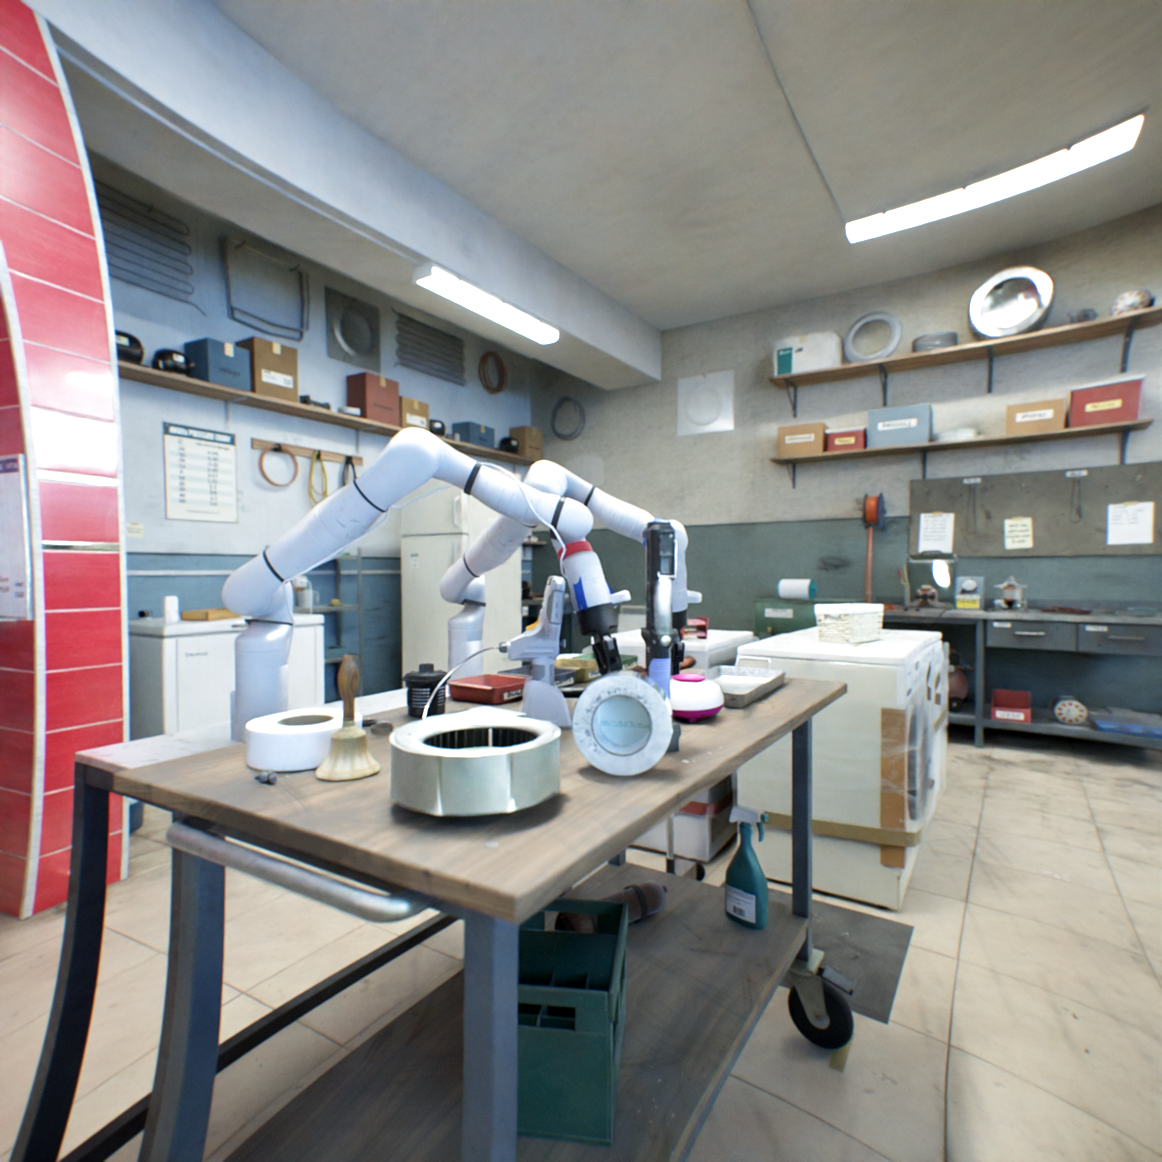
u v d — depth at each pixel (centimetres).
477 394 637.6
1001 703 461.2
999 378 486.9
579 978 130.3
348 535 125.5
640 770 91.2
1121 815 328.9
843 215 426.7
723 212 421.1
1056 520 470.5
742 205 413.4
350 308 514.7
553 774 79.4
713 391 596.8
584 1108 103.1
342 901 68.1
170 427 411.3
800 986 167.3
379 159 352.0
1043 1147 150.0
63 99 249.4
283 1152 105.0
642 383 631.6
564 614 691.1
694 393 605.8
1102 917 235.5
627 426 645.7
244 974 197.4
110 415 251.9
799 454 534.5
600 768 92.1
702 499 607.1
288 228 350.9
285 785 88.7
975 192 397.1
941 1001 185.8
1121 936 225.8
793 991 169.0
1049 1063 169.9
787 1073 158.6
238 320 441.8
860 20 289.5
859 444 511.7
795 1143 142.0
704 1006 133.1
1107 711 441.2
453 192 396.4
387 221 356.3
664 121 337.8
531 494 126.5
